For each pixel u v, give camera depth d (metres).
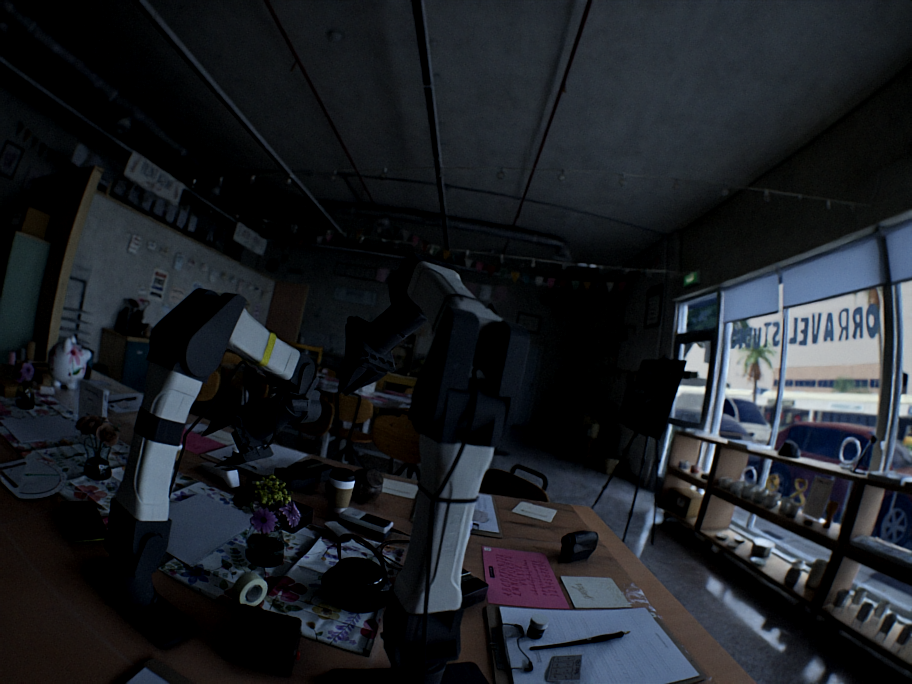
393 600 0.350
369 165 4.854
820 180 1.824
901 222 0.933
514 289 9.455
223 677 0.251
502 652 0.412
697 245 4.100
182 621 0.305
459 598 0.337
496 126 3.486
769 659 0.762
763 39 1.263
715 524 2.360
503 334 0.372
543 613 0.522
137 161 3.110
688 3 1.340
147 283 3.785
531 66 2.498
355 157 4.666
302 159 4.869
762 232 2.751
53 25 1.279
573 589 0.615
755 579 1.592
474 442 0.374
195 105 3.429
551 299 9.376
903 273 0.979
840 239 1.597
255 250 6.326
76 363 0.988
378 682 0.315
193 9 1.869
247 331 0.493
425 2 1.990
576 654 0.402
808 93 1.419
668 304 4.656
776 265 2.439
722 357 3.312
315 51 2.618
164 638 0.260
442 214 5.391
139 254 3.538
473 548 0.781
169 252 4.081
